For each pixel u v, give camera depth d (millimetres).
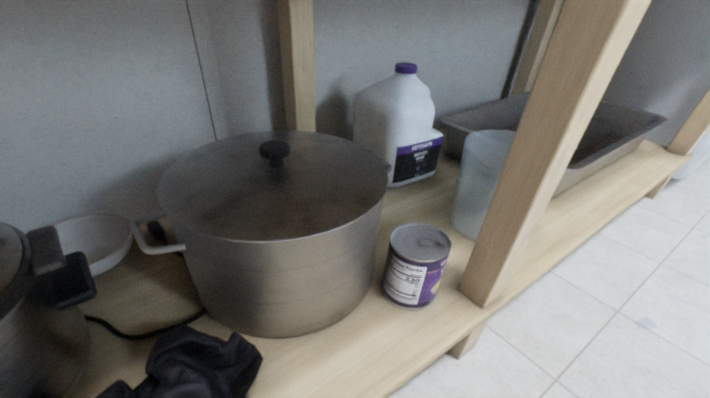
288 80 673
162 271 519
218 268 360
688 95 948
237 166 415
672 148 936
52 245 333
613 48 275
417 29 876
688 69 930
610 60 284
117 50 541
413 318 466
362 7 753
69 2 482
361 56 820
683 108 965
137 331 434
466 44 1016
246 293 376
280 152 390
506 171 375
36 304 312
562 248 594
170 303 471
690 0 883
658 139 1033
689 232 889
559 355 589
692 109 952
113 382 381
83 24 502
